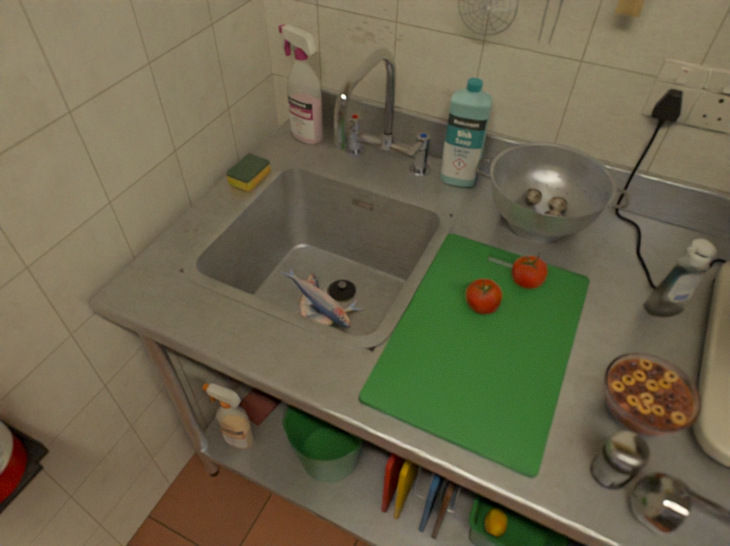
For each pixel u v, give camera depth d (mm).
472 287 994
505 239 1165
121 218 1124
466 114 1147
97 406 1259
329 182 1307
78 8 885
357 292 1383
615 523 775
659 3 955
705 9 932
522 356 947
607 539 760
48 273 1006
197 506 1661
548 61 1102
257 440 1593
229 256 1220
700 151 1089
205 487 1700
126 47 993
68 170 969
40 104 880
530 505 791
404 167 1335
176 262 1110
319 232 1442
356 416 881
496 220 1206
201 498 1677
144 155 1122
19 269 948
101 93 977
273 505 1664
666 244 1159
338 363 949
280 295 1375
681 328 1009
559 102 1148
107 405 1290
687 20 954
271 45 1382
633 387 841
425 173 1310
